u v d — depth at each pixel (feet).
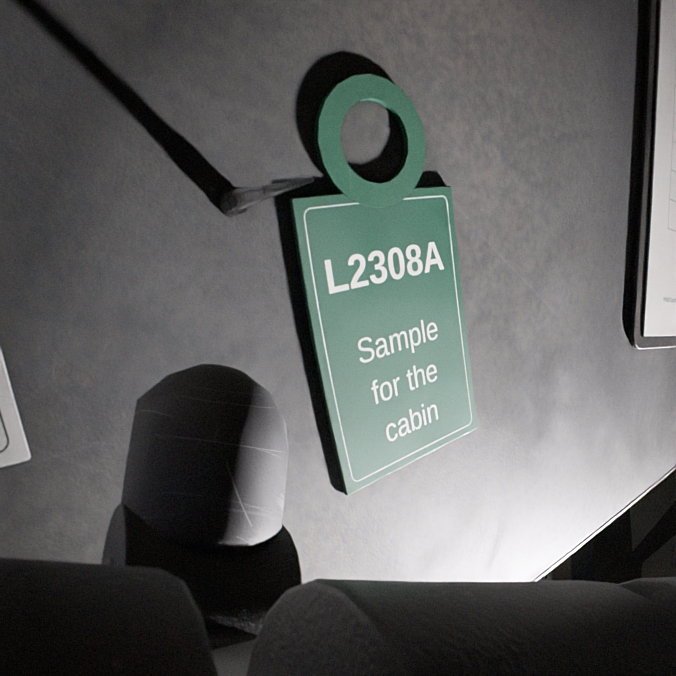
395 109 0.427
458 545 0.587
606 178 0.719
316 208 0.388
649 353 0.898
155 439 0.228
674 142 0.840
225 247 0.341
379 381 0.467
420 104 0.454
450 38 0.464
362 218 0.424
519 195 0.584
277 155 0.358
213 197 0.327
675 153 0.848
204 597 0.221
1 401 0.240
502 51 0.522
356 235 0.423
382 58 0.411
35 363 0.255
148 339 0.308
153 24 0.270
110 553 0.227
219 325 0.347
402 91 0.428
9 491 0.251
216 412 0.242
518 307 0.613
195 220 0.320
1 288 0.236
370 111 0.414
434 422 0.528
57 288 0.258
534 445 0.676
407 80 0.437
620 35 0.694
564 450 0.732
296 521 0.421
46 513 0.267
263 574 0.247
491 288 0.572
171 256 0.311
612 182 0.733
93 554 0.292
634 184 0.782
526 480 0.673
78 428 0.278
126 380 0.300
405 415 0.497
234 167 0.334
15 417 0.247
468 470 0.585
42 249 0.249
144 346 0.306
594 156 0.688
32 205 0.241
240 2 0.308
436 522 0.555
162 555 0.214
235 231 0.345
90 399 0.283
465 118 0.500
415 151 0.453
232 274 0.349
